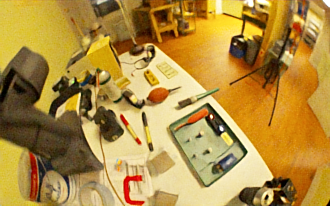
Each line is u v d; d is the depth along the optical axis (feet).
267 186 0.448
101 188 0.703
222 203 0.559
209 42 6.477
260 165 0.638
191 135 0.986
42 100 1.341
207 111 1.030
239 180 0.636
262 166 0.623
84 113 1.139
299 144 1.723
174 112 1.175
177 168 0.841
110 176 0.865
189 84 1.365
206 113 1.027
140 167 0.895
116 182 0.825
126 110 1.306
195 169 0.759
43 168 0.518
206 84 4.405
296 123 2.228
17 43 0.652
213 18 10.174
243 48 4.525
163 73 1.554
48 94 1.572
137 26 9.655
